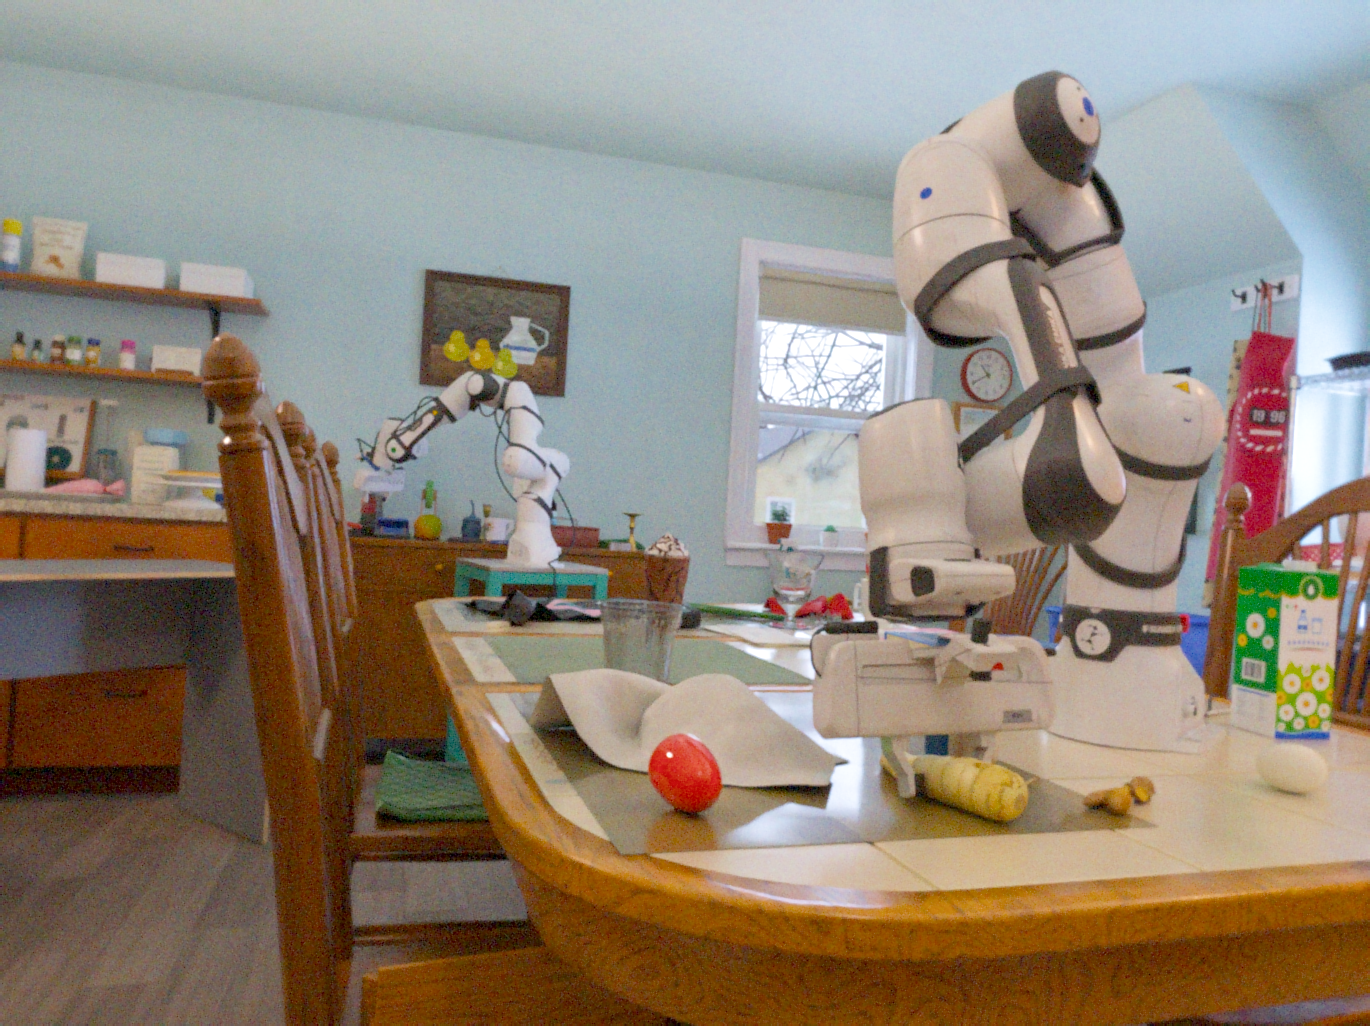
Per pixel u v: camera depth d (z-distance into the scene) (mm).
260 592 687
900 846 654
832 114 3490
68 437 3437
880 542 790
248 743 2762
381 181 3780
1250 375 3202
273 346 3684
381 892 2429
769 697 1182
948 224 892
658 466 4094
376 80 3424
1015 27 2823
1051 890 588
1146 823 739
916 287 907
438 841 1541
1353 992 675
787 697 1189
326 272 3731
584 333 4002
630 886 574
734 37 2975
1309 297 3227
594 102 3504
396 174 3795
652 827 662
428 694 3432
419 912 2323
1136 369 1087
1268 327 3228
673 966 594
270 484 688
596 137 3829
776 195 4218
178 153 3588
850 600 4128
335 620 1485
